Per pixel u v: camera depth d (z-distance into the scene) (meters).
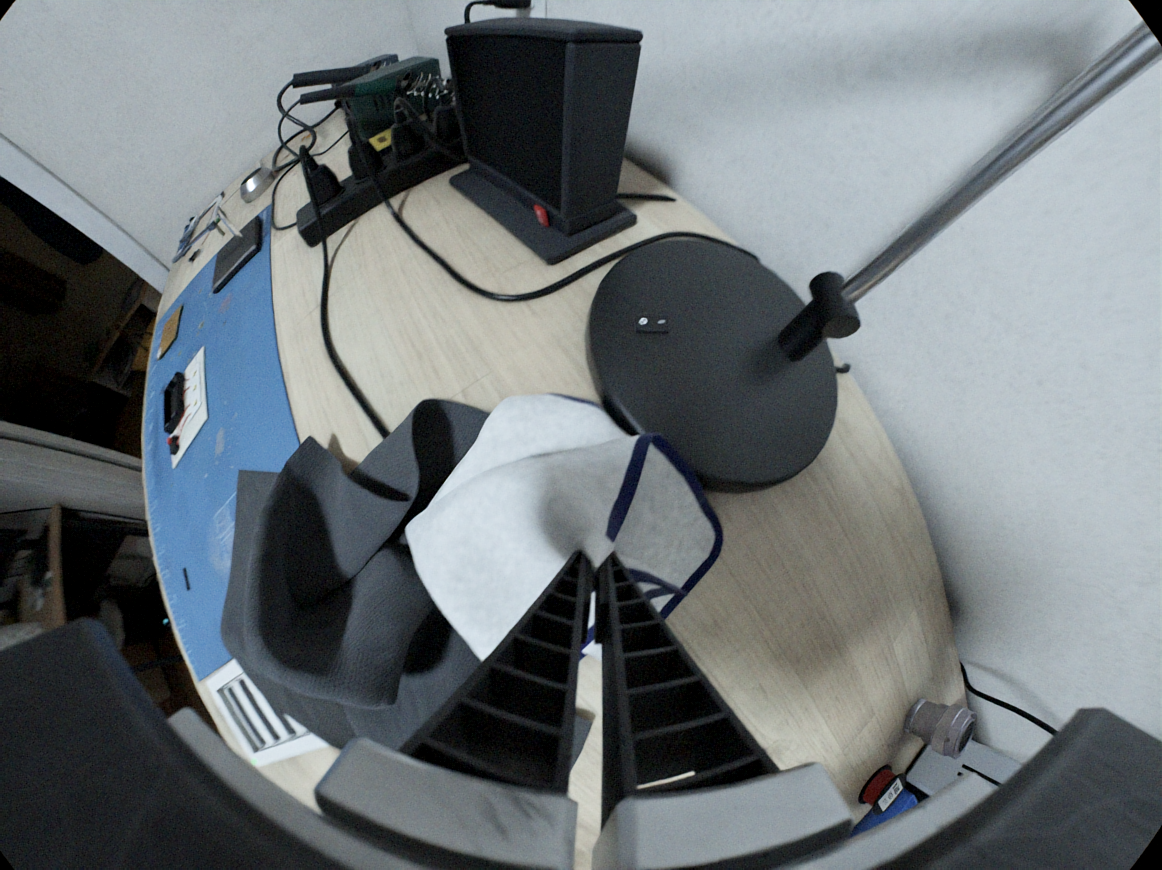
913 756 0.102
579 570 0.088
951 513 0.153
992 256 0.059
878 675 0.140
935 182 0.068
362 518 0.136
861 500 0.178
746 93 0.128
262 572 0.097
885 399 0.194
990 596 0.108
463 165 0.251
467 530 0.133
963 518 0.140
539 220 0.207
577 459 0.141
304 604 0.127
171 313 0.207
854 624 0.154
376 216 0.231
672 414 0.167
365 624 0.107
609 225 0.213
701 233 0.225
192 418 0.169
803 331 0.154
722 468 0.162
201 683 0.108
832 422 0.172
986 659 0.103
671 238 0.227
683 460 0.158
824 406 0.174
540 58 0.091
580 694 0.146
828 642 0.152
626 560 0.111
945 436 0.145
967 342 0.101
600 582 0.083
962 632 0.140
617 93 0.112
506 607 0.135
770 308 0.187
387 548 0.149
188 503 0.152
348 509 0.138
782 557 0.168
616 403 0.170
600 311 0.183
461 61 0.117
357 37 0.228
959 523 0.145
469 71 0.123
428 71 0.230
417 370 0.190
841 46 0.051
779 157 0.153
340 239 0.223
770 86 0.109
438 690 0.119
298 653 0.086
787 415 0.168
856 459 0.186
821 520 0.174
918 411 0.166
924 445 0.169
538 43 0.082
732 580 0.165
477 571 0.134
